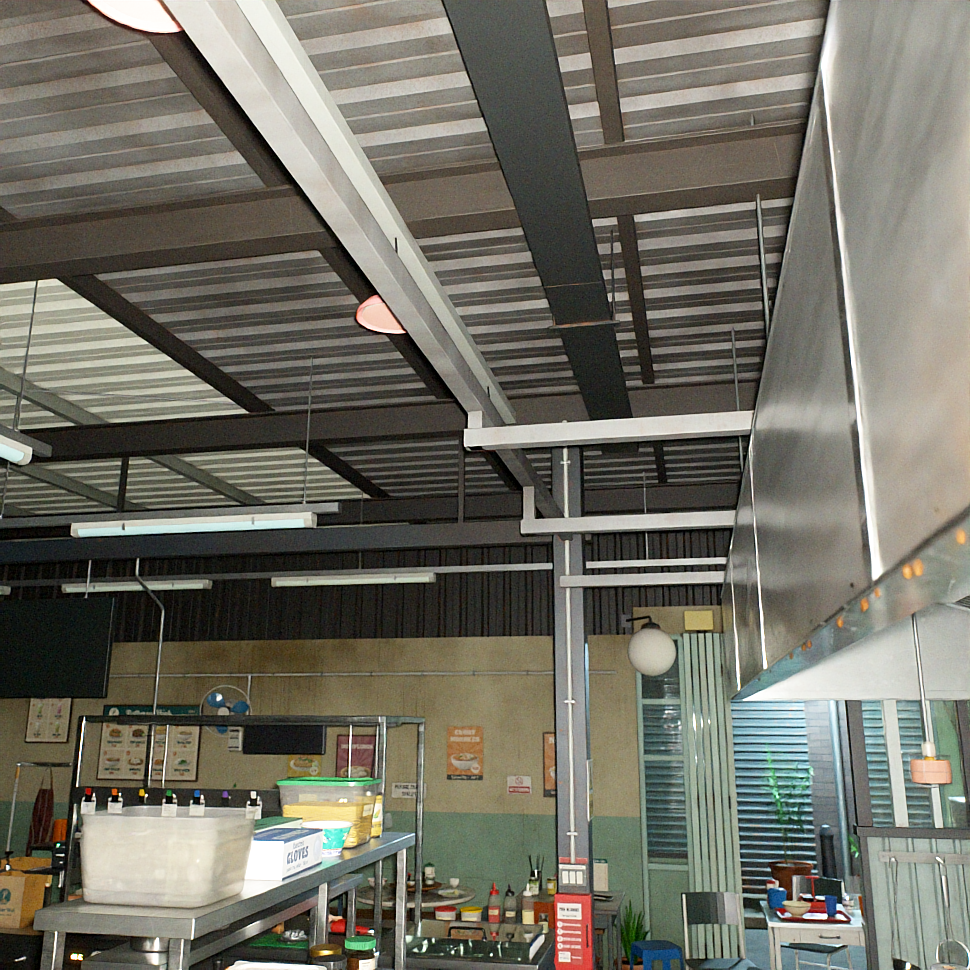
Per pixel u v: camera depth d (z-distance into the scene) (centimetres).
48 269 297.3
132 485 671.3
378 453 588.8
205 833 186.0
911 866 379.4
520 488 660.7
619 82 246.9
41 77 250.3
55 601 531.8
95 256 289.2
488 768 753.8
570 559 429.1
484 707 766.6
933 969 343.8
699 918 604.7
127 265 294.5
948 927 363.4
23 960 451.0
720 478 647.8
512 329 403.3
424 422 469.2
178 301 376.8
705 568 759.0
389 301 186.6
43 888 479.2
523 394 456.3
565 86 248.5
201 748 811.4
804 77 247.8
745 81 250.7
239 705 783.6
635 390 448.9
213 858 178.1
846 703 401.8
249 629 833.2
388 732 778.9
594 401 390.4
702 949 658.5
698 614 737.7
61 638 525.2
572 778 403.2
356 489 684.0
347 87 253.8
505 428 248.3
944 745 686.1
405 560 817.0
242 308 387.5
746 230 325.6
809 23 229.0
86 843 479.5
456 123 268.0
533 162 224.1
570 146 217.8
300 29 228.4
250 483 664.2
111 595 874.7
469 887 734.5
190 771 806.5
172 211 292.8
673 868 707.7
